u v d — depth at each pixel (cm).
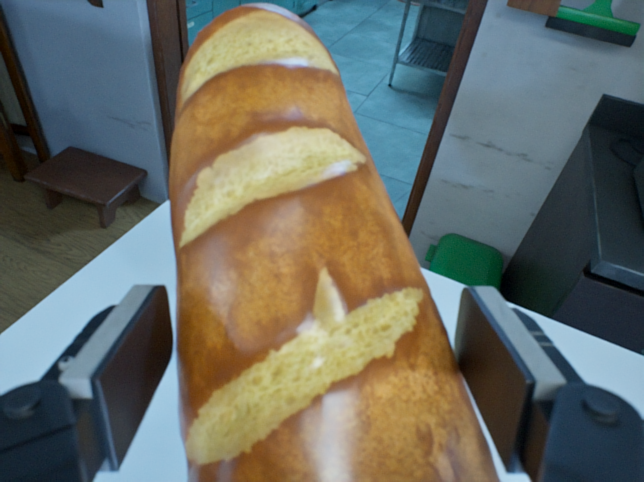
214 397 10.0
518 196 130.0
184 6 158.1
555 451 6.1
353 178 11.9
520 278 121.7
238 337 9.9
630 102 103.3
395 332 10.4
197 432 10.2
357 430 9.1
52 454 6.0
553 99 111.0
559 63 105.8
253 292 10.2
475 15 110.4
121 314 9.4
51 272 163.3
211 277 10.8
